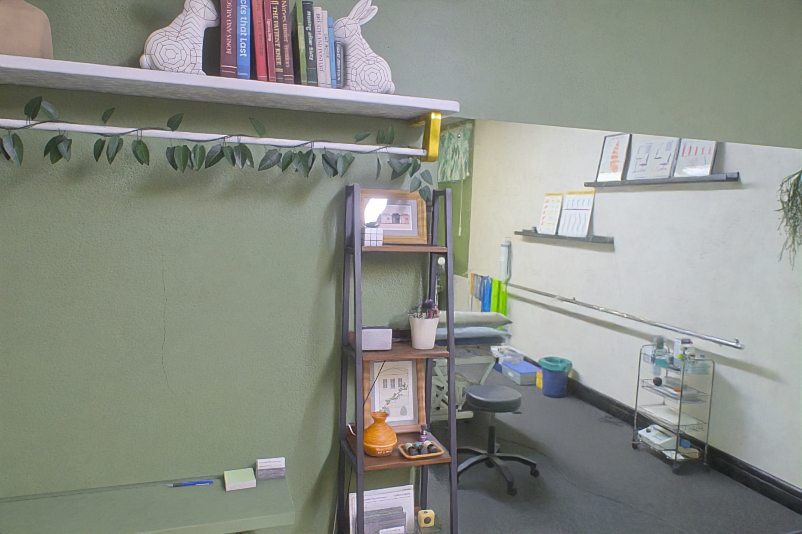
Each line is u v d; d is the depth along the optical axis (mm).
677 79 2308
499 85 2065
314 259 1922
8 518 1594
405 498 1983
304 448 1983
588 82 2180
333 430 2009
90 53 1650
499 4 2031
